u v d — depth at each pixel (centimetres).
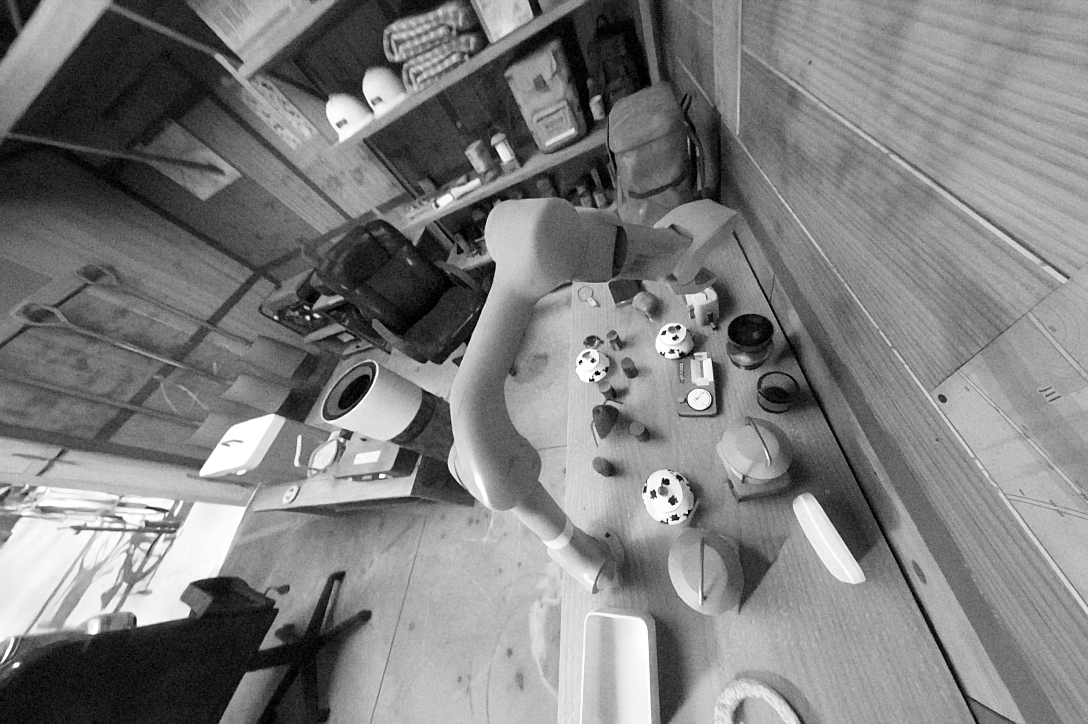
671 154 75.1
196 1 117.1
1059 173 18.9
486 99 177.0
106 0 106.3
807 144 45.4
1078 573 22.3
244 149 196.8
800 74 43.3
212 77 167.4
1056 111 18.4
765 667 45.2
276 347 263.8
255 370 258.4
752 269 87.6
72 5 107.2
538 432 178.5
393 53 135.1
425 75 138.4
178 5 142.7
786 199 56.2
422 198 216.5
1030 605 27.2
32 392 168.8
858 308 42.2
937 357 31.0
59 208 188.8
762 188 66.5
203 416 225.5
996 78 21.0
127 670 89.6
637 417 74.5
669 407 72.8
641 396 77.2
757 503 56.2
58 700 79.1
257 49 128.3
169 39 153.2
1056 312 20.1
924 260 29.9
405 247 182.2
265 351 256.3
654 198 84.4
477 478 25.1
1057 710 27.0
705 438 65.9
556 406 183.8
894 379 38.2
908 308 33.3
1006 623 30.1
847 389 49.7
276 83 155.5
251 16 120.7
